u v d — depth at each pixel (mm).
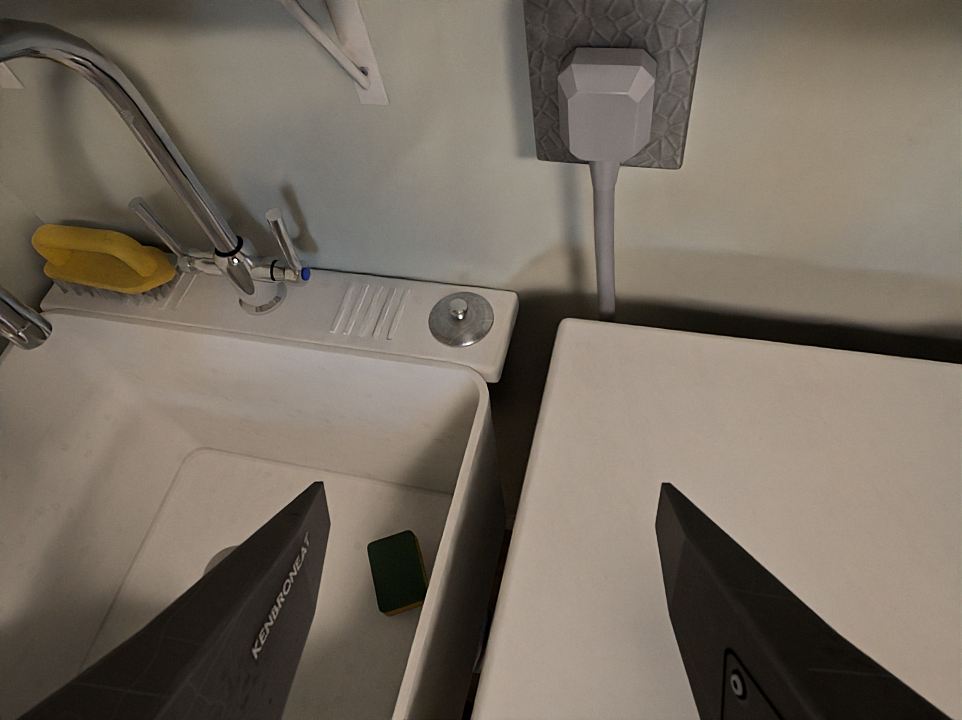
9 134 665
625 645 391
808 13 385
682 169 505
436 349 658
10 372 735
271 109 551
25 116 634
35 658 804
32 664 801
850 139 449
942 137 432
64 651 844
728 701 87
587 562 418
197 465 1011
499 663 395
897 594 386
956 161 445
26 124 644
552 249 621
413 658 511
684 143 420
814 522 413
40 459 782
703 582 92
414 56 474
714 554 93
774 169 485
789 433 445
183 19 493
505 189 568
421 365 651
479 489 649
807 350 476
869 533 405
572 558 421
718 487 432
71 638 852
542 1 360
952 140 432
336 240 690
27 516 774
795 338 650
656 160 435
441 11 439
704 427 455
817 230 525
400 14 448
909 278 546
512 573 421
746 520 419
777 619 80
